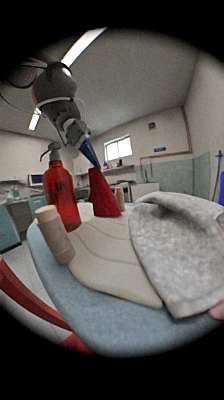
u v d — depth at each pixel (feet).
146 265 0.240
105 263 0.306
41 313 0.329
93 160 0.781
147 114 5.040
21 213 4.108
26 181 4.689
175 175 5.253
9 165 3.504
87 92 2.844
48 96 0.372
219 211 0.315
